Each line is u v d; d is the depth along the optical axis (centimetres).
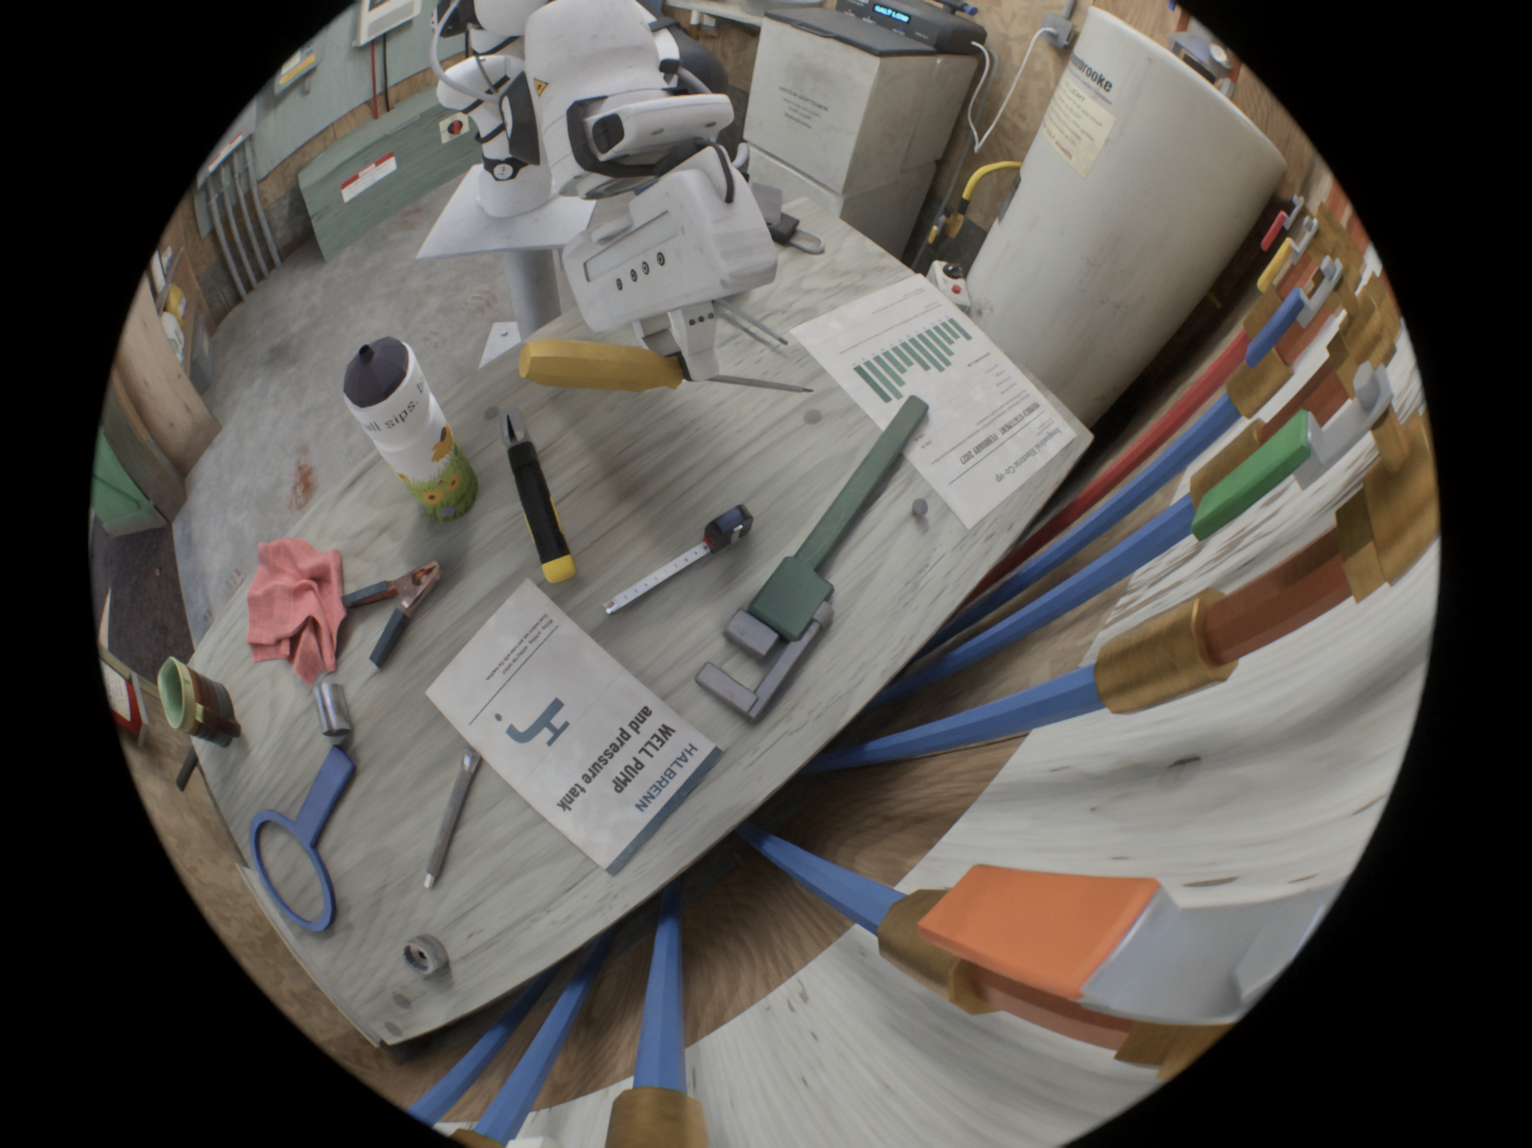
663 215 28.9
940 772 52.1
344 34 79.1
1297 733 11.2
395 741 43.0
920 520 57.4
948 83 107.1
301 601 44.6
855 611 53.2
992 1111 7.6
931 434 61.3
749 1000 32.7
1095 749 25.9
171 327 95.8
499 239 91.7
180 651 107.5
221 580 121.2
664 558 52.8
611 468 55.4
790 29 93.1
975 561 56.6
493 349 161.2
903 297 68.9
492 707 45.4
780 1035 21.6
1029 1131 5.2
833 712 49.6
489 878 39.9
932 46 93.1
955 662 55.1
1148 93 49.6
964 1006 10.2
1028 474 61.3
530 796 43.1
